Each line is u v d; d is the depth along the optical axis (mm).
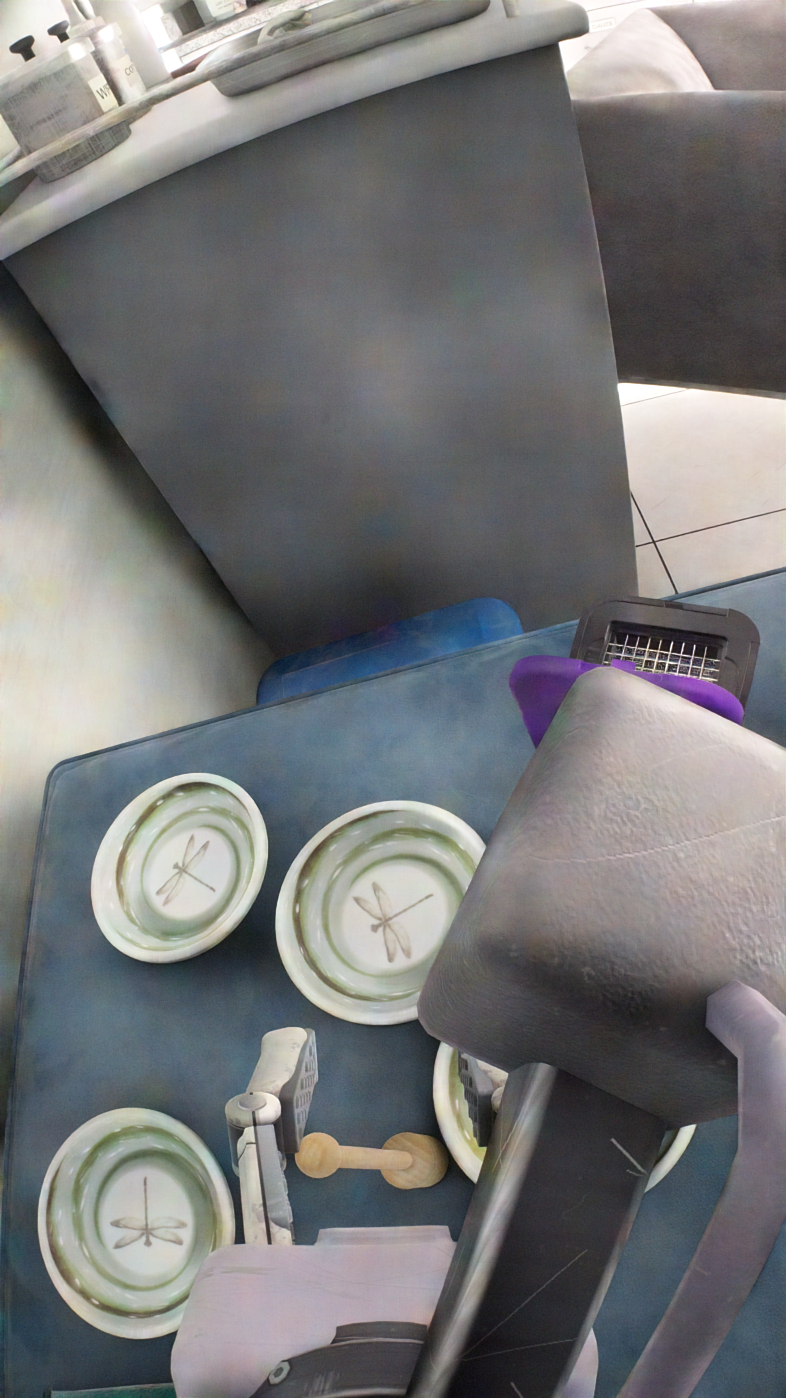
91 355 589
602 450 715
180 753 417
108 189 455
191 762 410
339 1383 67
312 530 779
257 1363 74
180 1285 255
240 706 874
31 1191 304
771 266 808
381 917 318
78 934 373
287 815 371
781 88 939
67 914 383
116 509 688
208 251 527
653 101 711
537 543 816
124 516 701
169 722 696
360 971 308
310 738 392
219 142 438
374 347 612
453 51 396
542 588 875
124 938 339
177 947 333
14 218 466
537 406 670
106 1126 292
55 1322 266
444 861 321
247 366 617
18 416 553
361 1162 203
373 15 381
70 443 627
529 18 379
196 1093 310
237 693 875
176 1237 269
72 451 628
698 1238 220
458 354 622
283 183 488
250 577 827
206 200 493
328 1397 66
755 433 1332
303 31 387
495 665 380
